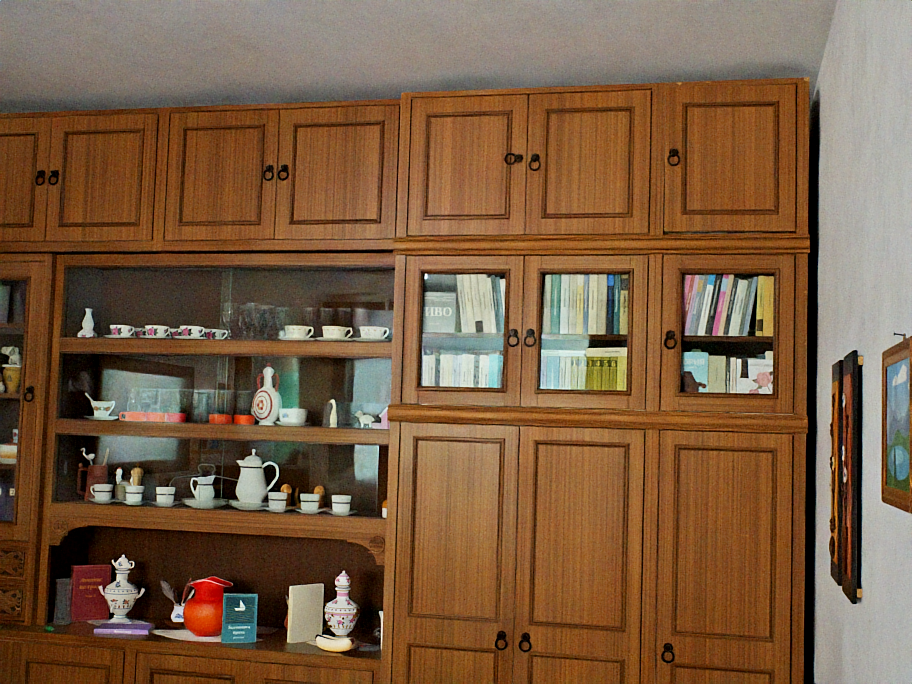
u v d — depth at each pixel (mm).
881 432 1995
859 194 2545
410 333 3890
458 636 3774
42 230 4323
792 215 3631
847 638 2659
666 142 3705
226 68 3954
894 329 1974
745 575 3582
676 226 3681
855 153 2640
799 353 3594
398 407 3864
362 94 4211
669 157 3685
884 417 1976
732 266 3662
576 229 3786
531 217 3824
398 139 4023
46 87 4250
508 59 3762
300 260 4150
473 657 3757
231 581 4441
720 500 3616
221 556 4458
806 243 3597
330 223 4055
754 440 3606
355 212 4042
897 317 1941
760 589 3568
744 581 3581
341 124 4075
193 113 4216
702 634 3593
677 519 3639
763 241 3628
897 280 1947
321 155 4088
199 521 4163
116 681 4061
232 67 3940
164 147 4231
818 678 3461
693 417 3639
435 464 3835
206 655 3991
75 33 3643
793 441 3576
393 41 3623
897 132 1973
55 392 4336
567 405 3750
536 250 3797
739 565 3588
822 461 3432
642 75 3885
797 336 3599
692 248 3684
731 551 3597
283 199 4108
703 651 3593
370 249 4019
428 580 3811
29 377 4334
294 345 4131
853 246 2654
